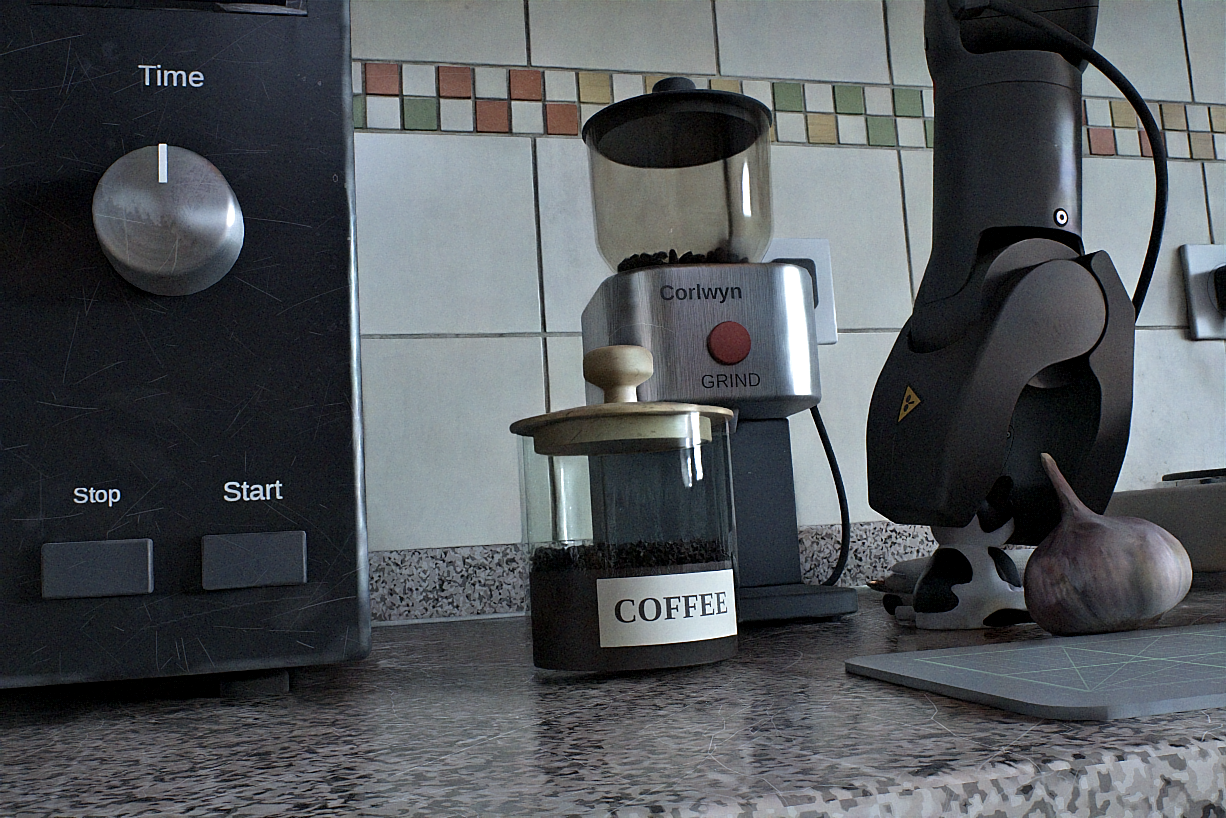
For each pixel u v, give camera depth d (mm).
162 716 345
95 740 302
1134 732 226
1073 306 465
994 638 427
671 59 866
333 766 245
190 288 332
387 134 804
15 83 335
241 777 238
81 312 331
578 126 843
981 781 201
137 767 257
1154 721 237
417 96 814
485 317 804
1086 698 254
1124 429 469
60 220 333
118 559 321
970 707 272
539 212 825
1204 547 629
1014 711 260
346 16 364
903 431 486
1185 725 230
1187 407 943
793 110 887
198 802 215
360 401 350
